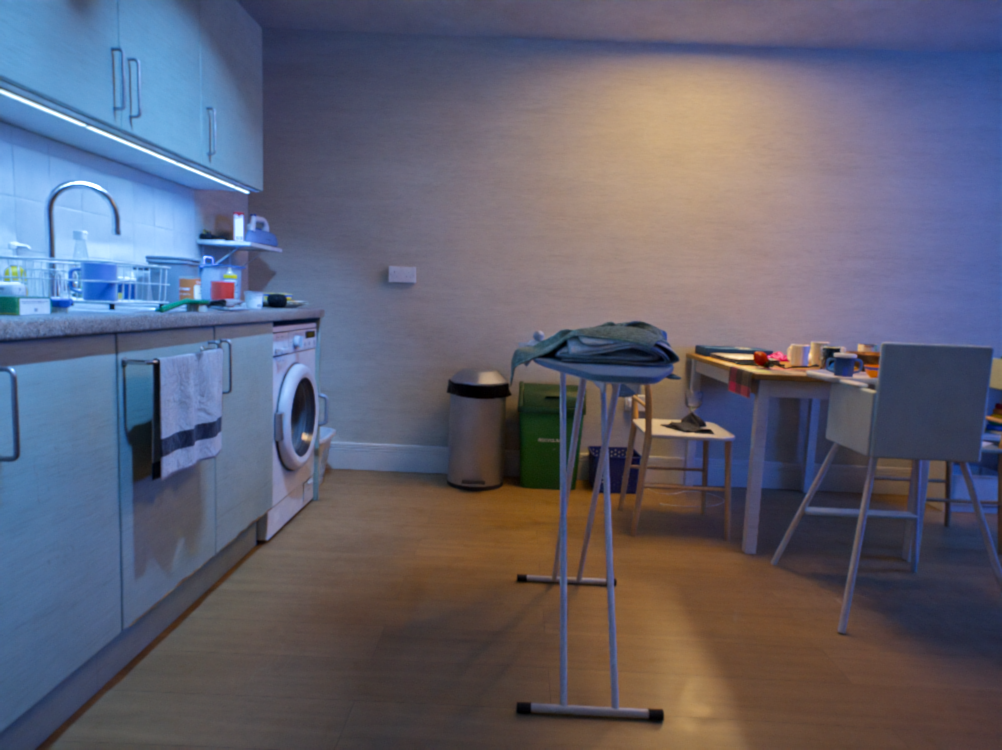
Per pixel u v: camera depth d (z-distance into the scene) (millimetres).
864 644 2057
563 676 1669
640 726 1605
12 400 1205
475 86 3620
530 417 3543
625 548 2775
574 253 3711
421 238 3716
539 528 2976
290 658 1838
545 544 2782
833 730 1626
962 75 3574
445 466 3842
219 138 2619
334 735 1526
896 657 1988
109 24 1913
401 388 3813
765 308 3729
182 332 1858
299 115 3652
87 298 1730
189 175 2720
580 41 3585
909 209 3656
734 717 1658
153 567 1763
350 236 3721
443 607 2176
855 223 3669
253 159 2954
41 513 1335
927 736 1622
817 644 2042
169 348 1793
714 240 3691
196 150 2440
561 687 1658
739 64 3585
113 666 1719
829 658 1963
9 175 1985
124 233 2562
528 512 3196
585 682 1780
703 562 2660
